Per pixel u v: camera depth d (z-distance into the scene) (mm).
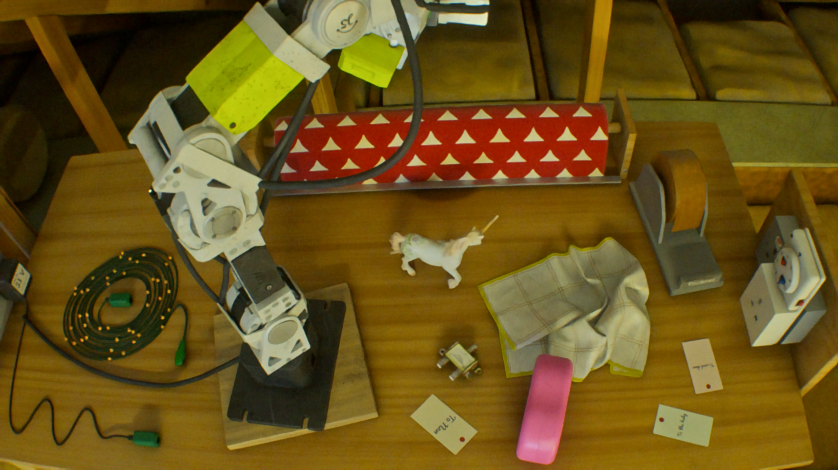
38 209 2078
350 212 968
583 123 911
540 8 2443
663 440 727
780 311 681
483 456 740
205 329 870
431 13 570
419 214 955
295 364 740
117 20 2503
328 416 768
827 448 1563
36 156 2077
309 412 763
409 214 957
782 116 2045
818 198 2063
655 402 756
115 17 2483
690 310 825
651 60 2203
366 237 939
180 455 763
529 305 849
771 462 690
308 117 953
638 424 742
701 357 782
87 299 915
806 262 631
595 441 736
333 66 1879
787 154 1940
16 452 770
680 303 832
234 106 465
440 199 968
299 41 465
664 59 2202
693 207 820
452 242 809
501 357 813
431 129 928
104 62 2542
